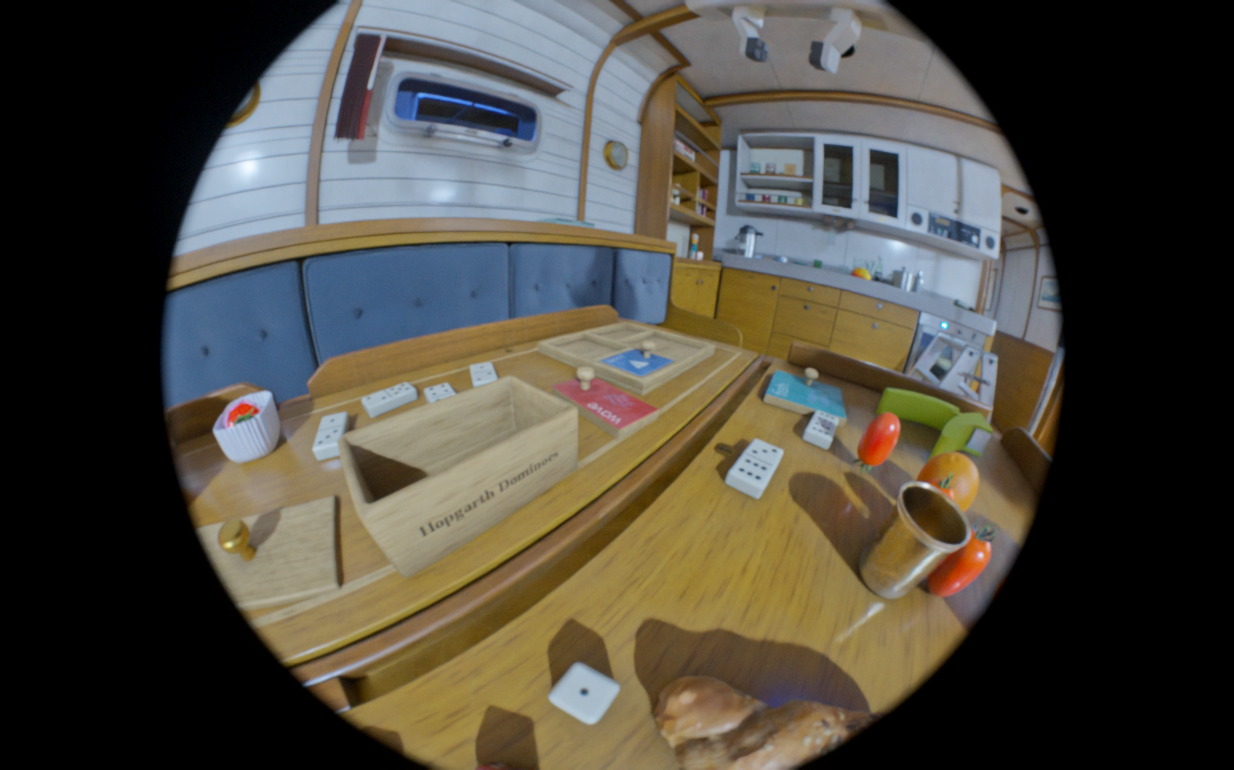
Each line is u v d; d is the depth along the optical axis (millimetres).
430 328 664
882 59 491
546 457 152
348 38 294
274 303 342
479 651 68
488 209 960
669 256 1455
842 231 1743
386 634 61
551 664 69
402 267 562
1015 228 877
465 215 900
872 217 1360
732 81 1150
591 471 180
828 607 81
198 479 62
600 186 1347
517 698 53
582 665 61
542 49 782
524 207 1073
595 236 1011
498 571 106
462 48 524
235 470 92
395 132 582
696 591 102
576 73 959
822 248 1894
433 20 444
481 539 121
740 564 114
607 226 1469
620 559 120
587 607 95
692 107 1576
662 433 226
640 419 226
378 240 493
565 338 408
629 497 166
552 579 116
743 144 1873
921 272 1304
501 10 549
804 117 1307
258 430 111
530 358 365
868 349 1496
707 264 1841
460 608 84
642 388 282
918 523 87
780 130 1580
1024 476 94
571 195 1229
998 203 630
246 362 305
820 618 77
